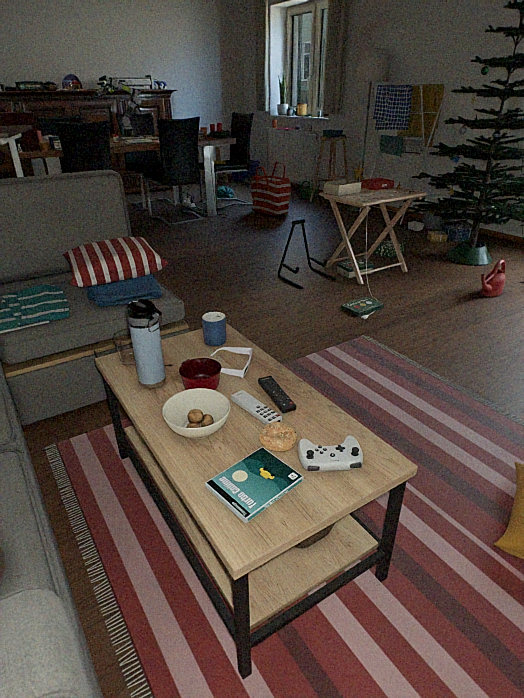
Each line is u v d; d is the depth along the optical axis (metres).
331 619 1.175
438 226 4.425
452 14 3.962
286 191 4.815
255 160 7.069
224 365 1.458
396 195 3.079
